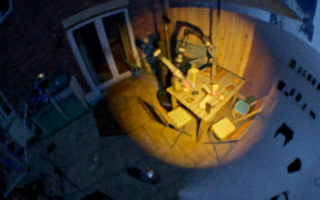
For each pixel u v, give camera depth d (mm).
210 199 1136
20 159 1191
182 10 2371
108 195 1264
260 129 1753
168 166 1602
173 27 3036
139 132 2095
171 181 1427
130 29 2669
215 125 1458
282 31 857
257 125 1836
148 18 2695
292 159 1046
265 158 1324
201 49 2560
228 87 1554
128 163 1676
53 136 2088
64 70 2123
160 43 1677
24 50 1033
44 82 1820
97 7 1782
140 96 2799
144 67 3516
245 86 2081
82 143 1959
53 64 1834
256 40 1390
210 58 2583
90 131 2180
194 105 1441
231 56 2045
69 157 1709
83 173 1501
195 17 2222
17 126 564
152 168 1600
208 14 1900
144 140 1968
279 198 615
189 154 1702
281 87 1156
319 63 421
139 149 1851
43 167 1401
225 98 1461
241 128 1150
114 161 1703
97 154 1795
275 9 562
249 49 1613
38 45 1301
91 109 2665
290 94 1093
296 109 1095
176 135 1978
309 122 823
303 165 695
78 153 1793
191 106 1435
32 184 861
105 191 1310
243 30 1504
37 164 1406
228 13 1529
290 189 643
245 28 1439
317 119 630
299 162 797
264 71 1529
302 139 993
